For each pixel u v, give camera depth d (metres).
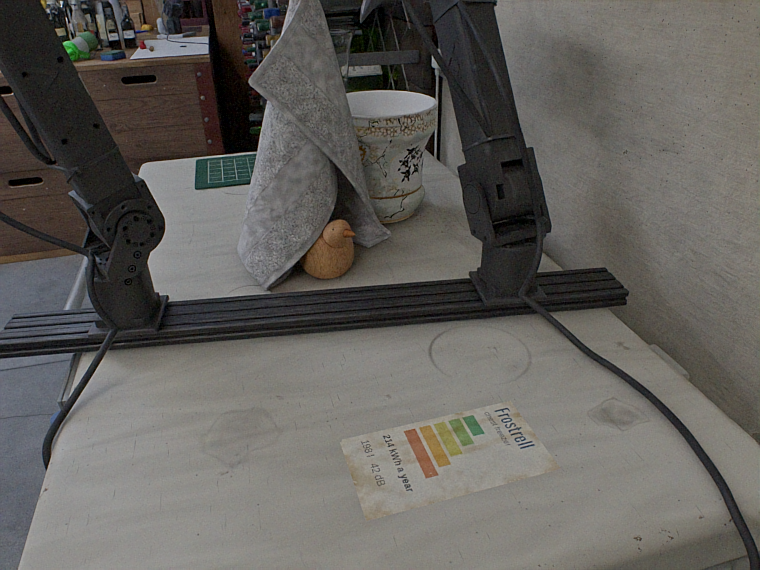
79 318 0.617
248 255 0.707
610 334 0.610
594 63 0.778
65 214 2.635
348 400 0.527
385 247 0.800
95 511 0.422
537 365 0.567
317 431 0.493
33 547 0.397
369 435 0.488
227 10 3.710
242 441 0.484
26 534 1.389
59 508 0.425
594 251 0.846
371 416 0.508
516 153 0.592
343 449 0.474
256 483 0.445
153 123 2.540
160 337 0.603
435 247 0.798
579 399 0.522
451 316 0.633
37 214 2.602
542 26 0.891
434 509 0.421
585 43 0.791
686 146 0.641
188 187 1.026
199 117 2.579
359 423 0.501
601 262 0.833
